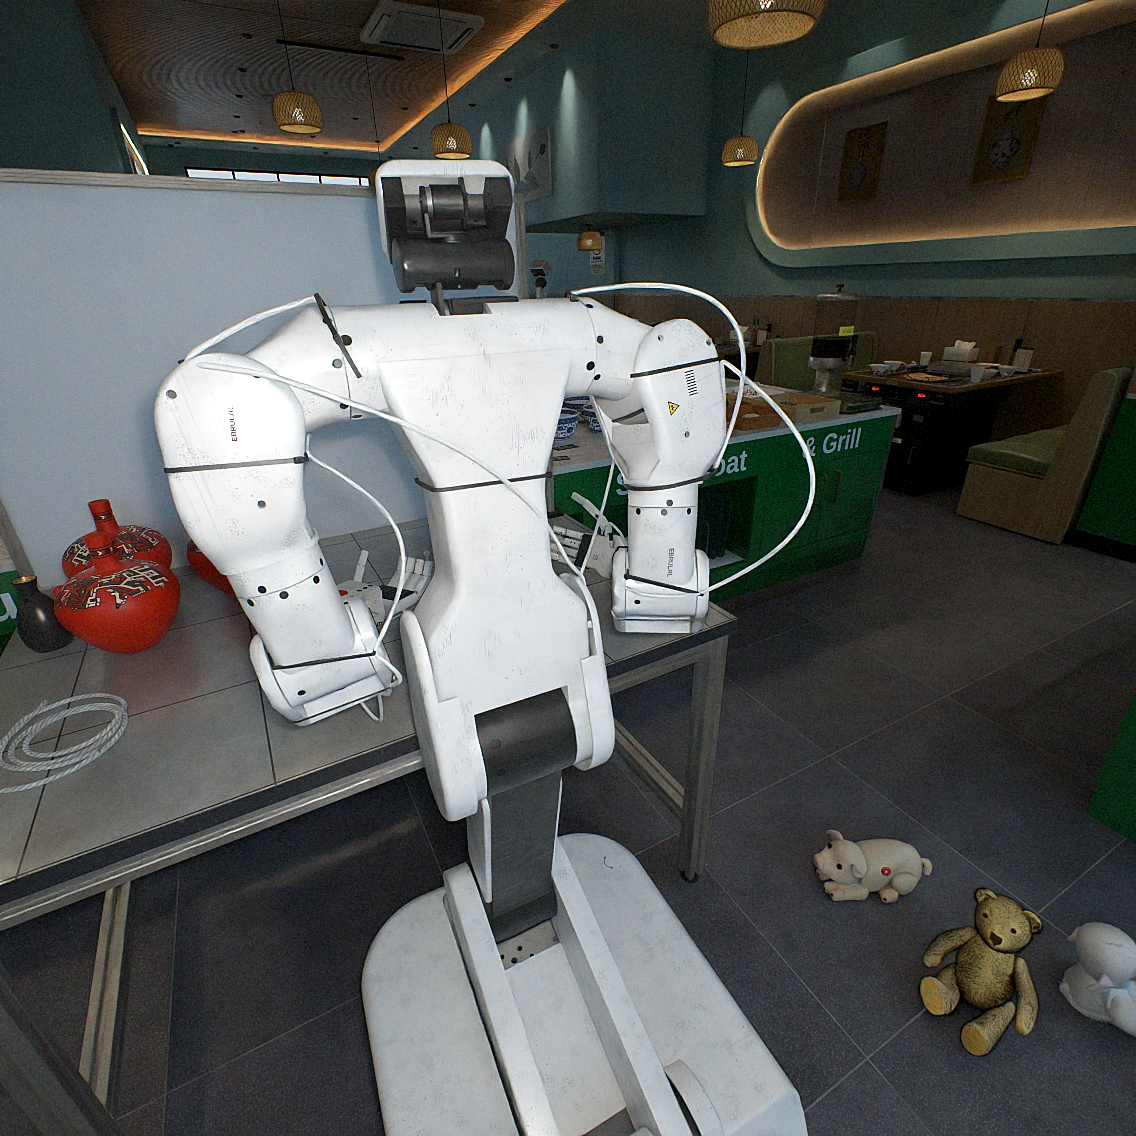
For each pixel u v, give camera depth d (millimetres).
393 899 1476
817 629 2561
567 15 5185
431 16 5201
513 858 849
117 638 1048
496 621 652
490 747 682
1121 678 2210
